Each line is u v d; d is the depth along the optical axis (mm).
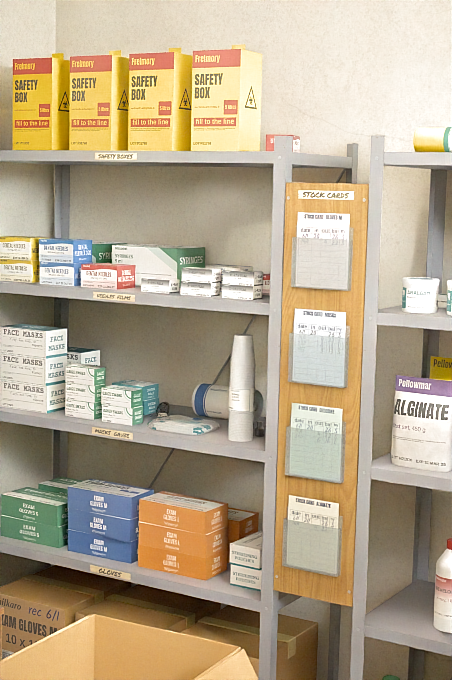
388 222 3481
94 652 2084
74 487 3663
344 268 3048
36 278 3690
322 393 3126
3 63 3843
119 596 3821
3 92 3854
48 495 3823
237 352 3330
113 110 3521
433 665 3538
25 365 3722
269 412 3215
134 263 3667
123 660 2056
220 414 3649
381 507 3578
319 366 3111
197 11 3748
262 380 3750
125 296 3429
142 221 3931
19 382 3743
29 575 4005
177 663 2004
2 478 4010
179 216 3854
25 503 3775
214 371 3840
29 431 4108
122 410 3548
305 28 3561
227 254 3774
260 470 3785
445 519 3475
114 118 3528
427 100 3385
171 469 3963
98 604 3753
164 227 3888
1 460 3998
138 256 3658
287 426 3190
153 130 3442
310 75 3567
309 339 3119
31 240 3660
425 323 2963
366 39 3464
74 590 3871
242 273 3283
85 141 3569
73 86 3573
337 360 3083
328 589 3171
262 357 3743
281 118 3630
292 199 3119
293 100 3604
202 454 3893
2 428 3988
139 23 3865
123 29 3899
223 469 3857
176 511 3476
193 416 3707
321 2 3526
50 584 3922
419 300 3014
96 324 4069
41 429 4162
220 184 3763
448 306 2986
